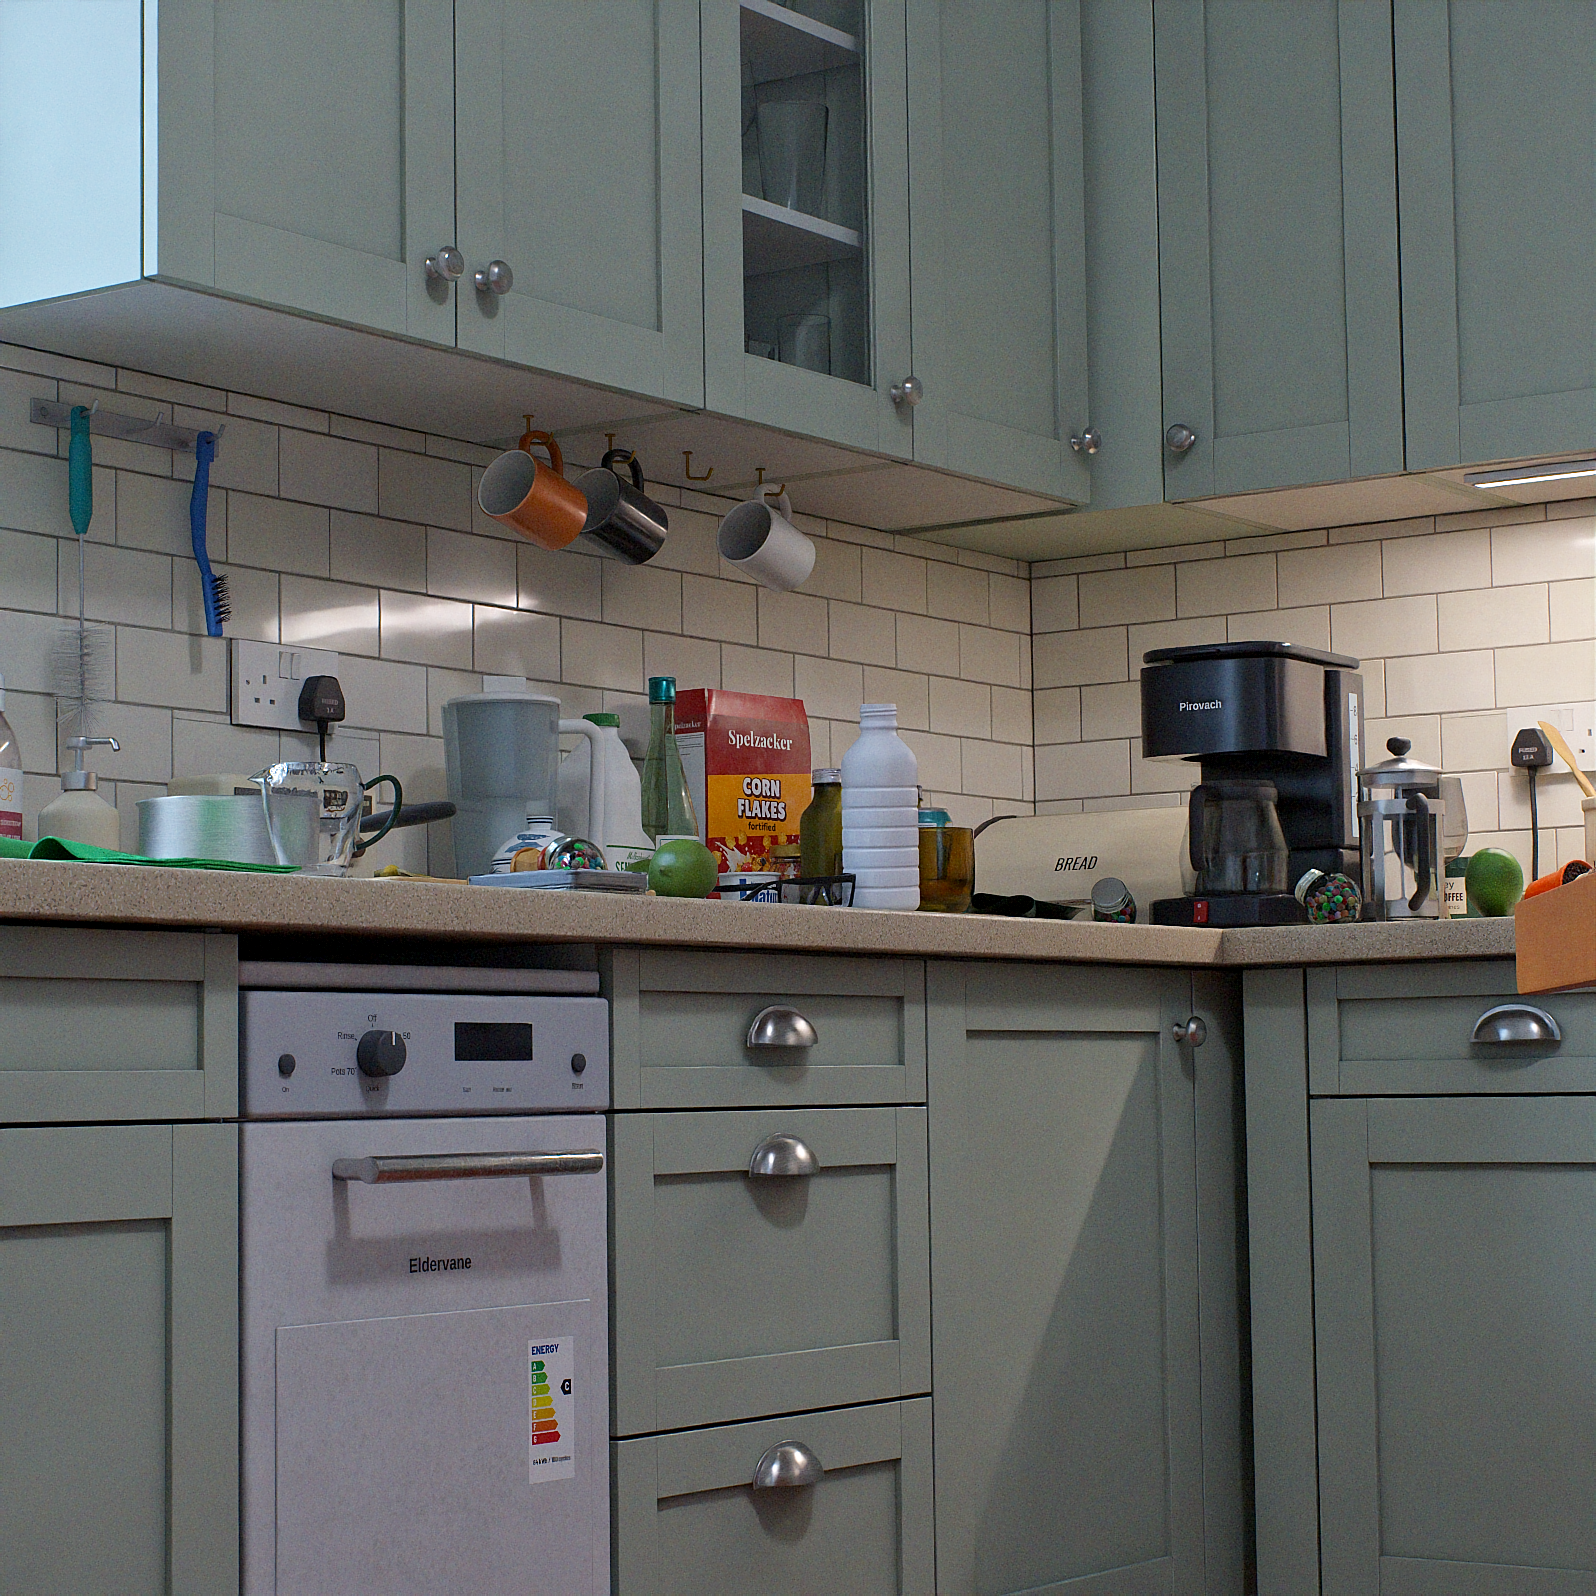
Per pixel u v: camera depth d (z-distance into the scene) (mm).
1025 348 4287
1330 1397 3843
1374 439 4200
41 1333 2535
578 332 3562
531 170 3528
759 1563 3222
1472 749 4442
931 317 4103
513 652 3934
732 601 4278
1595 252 4057
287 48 3246
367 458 3755
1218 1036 3970
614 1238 3067
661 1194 3135
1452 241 4155
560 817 3847
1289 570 4609
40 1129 2535
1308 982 3888
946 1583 3457
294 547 3654
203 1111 2669
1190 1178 3899
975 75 4229
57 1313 2548
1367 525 4546
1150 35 4417
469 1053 2915
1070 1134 3712
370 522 3752
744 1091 3232
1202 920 3978
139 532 3475
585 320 3572
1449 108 4168
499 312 3461
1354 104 4241
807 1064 3329
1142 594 4737
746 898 3327
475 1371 2901
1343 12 4257
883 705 3457
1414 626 4499
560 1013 3016
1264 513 4457
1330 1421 3842
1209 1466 3897
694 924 3118
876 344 4007
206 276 3132
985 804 4720
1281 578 4615
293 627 3646
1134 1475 3779
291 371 3496
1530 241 4105
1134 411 4400
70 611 3394
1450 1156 3777
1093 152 4457
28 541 3355
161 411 3509
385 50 3358
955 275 4166
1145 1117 3842
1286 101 4305
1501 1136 3744
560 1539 2978
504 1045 2952
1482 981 3767
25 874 2484
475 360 3459
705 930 3131
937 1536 3448
